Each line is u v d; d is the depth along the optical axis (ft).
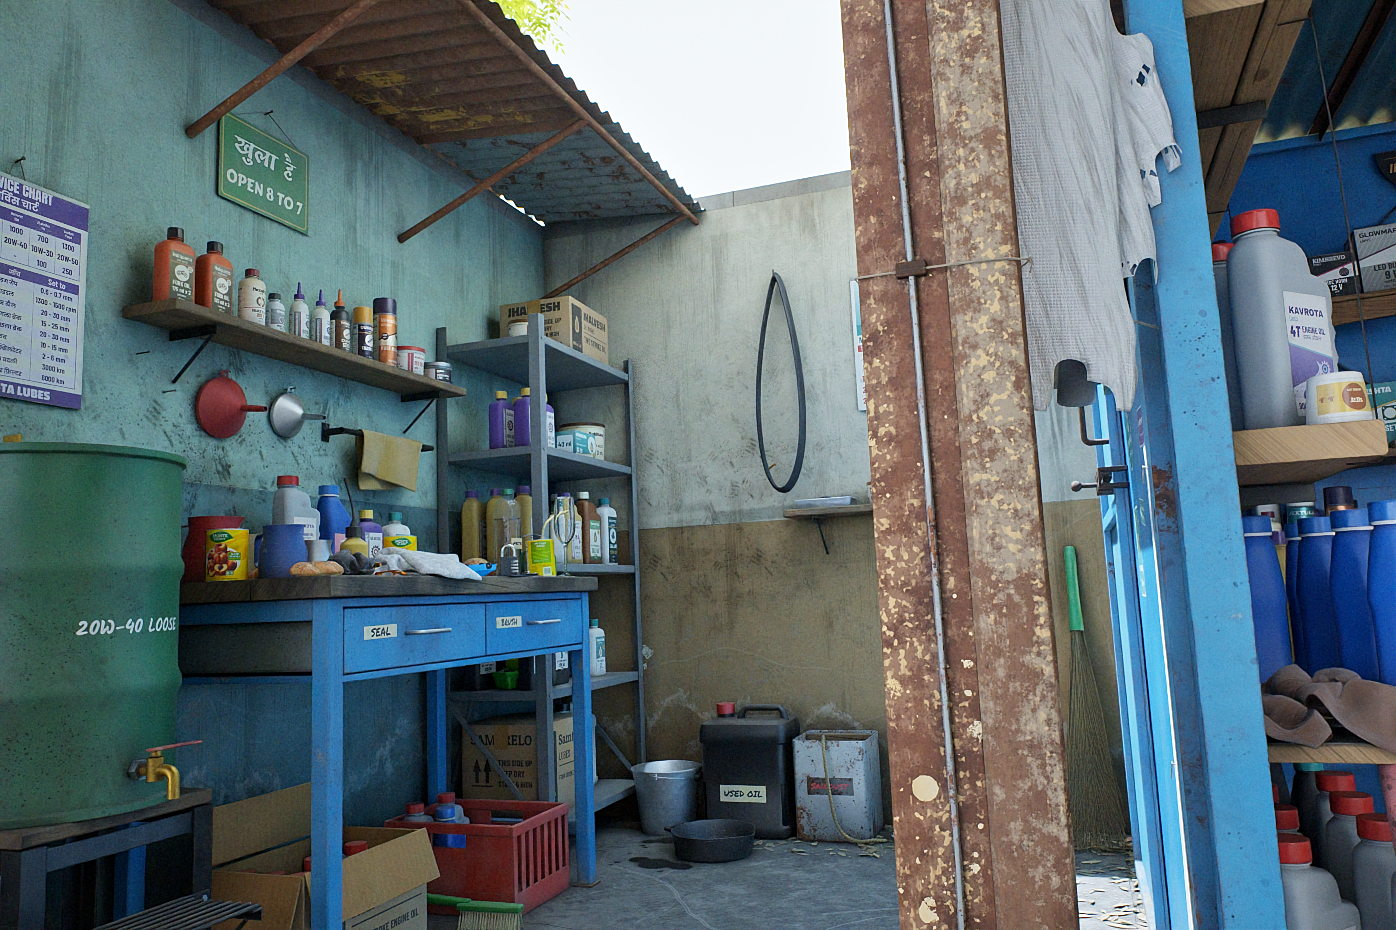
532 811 8.991
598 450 11.631
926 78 2.699
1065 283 2.929
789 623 11.194
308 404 8.544
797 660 11.118
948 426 2.579
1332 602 4.014
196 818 5.694
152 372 7.085
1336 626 4.006
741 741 10.414
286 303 8.397
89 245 6.697
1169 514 3.128
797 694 11.077
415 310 10.108
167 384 7.197
